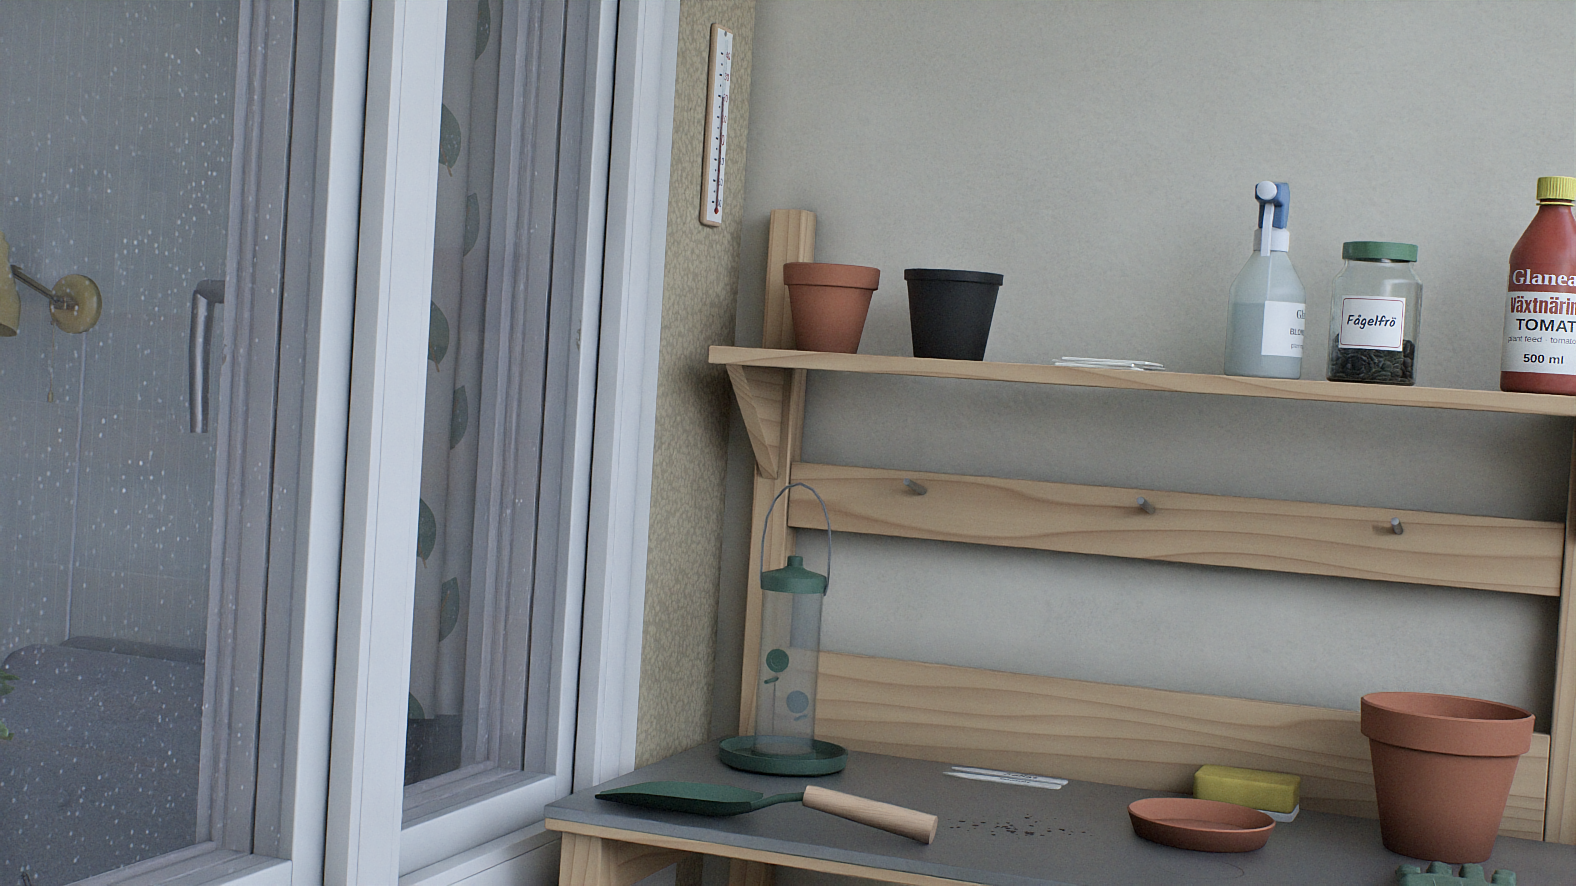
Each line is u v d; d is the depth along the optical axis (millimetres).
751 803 1792
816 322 2056
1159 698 2043
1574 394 1824
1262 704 2007
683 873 2220
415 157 1633
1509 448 1967
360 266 1606
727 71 2156
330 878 1621
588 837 1808
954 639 2165
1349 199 2017
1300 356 1916
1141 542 2053
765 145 2236
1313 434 2032
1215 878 1686
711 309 2183
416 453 1668
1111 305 2102
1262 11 2045
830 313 2051
